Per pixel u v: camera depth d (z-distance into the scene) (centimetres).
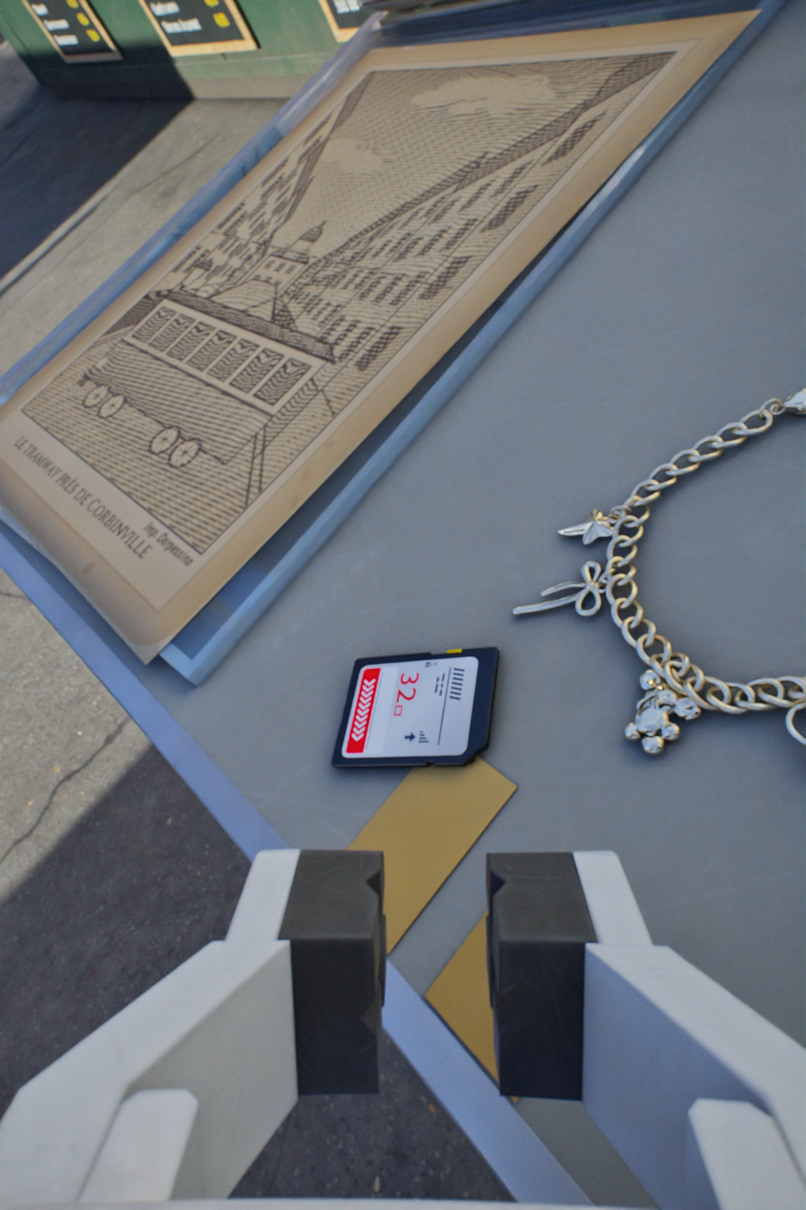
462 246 24.0
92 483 25.9
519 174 24.8
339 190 29.8
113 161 301.2
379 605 18.0
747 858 11.9
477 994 12.4
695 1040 6.8
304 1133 83.8
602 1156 10.8
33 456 28.7
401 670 16.3
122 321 31.9
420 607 17.4
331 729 16.6
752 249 19.1
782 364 16.8
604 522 16.2
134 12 285.5
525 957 8.0
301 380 23.9
